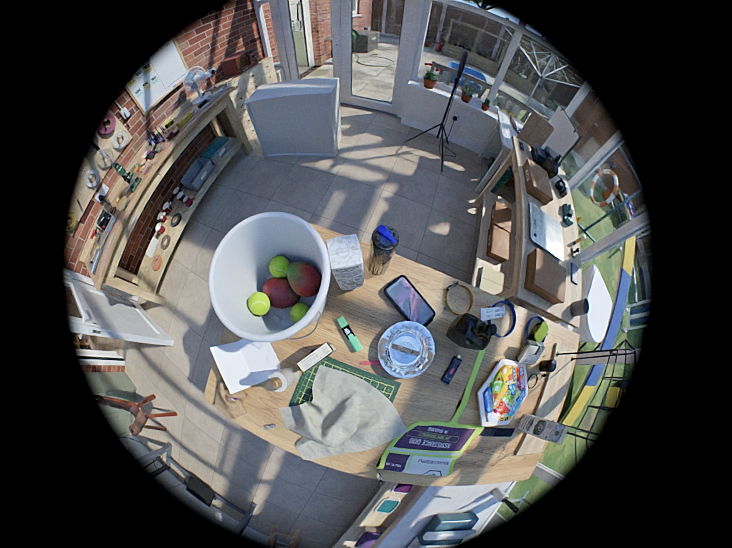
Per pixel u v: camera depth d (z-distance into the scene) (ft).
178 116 3.873
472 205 6.262
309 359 1.897
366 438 1.865
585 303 2.167
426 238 5.861
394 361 2.158
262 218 1.656
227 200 6.196
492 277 4.621
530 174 2.894
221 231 5.853
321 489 3.633
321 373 2.119
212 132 5.980
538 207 2.953
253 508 2.906
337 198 6.188
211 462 3.561
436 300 2.384
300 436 1.882
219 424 4.115
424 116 6.679
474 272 4.767
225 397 1.829
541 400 1.869
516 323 2.291
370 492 3.629
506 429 1.830
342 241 1.625
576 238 2.817
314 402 1.907
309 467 3.905
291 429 1.875
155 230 5.279
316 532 2.849
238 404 1.880
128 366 4.195
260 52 5.200
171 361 4.555
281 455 3.984
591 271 3.774
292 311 2.112
